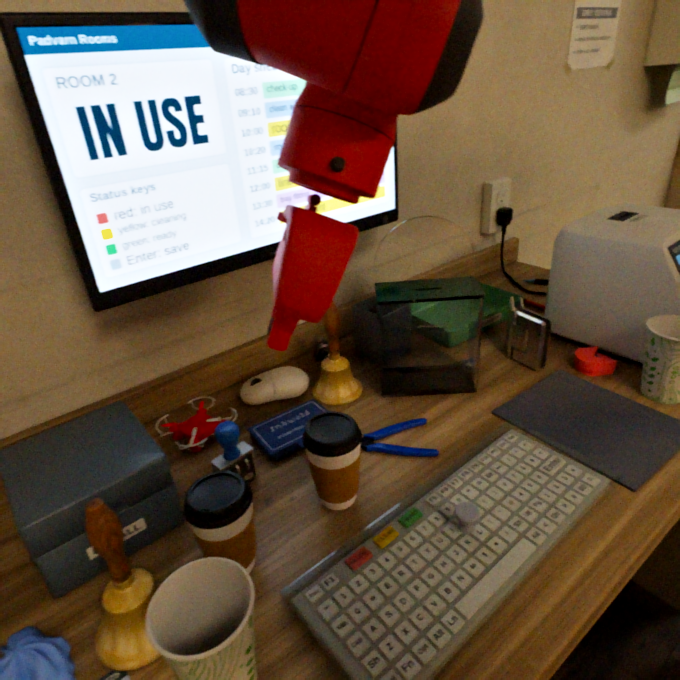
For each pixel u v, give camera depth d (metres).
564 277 0.820
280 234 0.703
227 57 0.579
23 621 0.481
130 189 0.561
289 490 0.607
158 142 0.563
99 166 0.534
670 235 0.718
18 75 0.469
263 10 0.269
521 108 1.090
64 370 0.674
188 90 0.565
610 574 0.475
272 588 0.491
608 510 0.542
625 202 1.553
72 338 0.667
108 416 0.601
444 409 0.726
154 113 0.551
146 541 0.546
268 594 0.486
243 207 0.654
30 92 0.478
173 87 0.554
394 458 0.642
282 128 0.651
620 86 1.312
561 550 0.503
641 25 1.278
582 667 1.091
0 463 0.538
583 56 1.165
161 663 0.435
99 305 0.582
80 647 0.454
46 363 0.657
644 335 0.751
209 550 0.467
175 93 0.557
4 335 0.616
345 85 0.316
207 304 0.775
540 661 0.412
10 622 0.481
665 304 0.713
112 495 0.501
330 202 0.738
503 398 0.738
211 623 0.421
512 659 0.415
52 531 0.472
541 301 1.024
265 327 0.858
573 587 0.467
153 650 0.437
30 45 0.466
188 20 0.542
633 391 0.728
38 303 0.628
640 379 0.753
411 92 0.298
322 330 0.915
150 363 0.748
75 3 0.552
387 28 0.271
